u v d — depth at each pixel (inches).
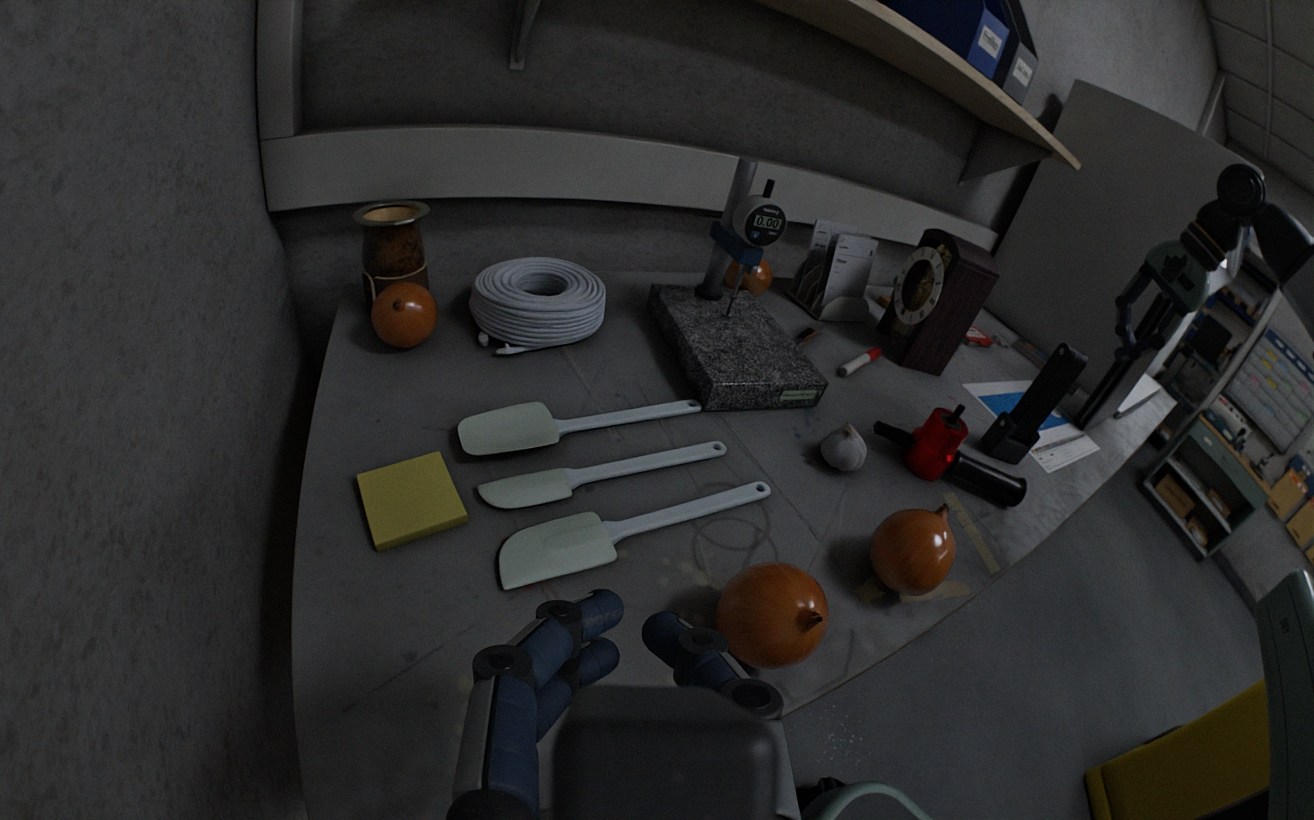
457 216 24.76
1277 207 7.06
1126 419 36.10
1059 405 32.31
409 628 10.83
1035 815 33.15
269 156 16.08
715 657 5.85
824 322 30.92
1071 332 37.79
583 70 21.60
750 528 16.13
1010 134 31.61
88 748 3.27
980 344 36.01
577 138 22.71
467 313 22.51
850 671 12.53
